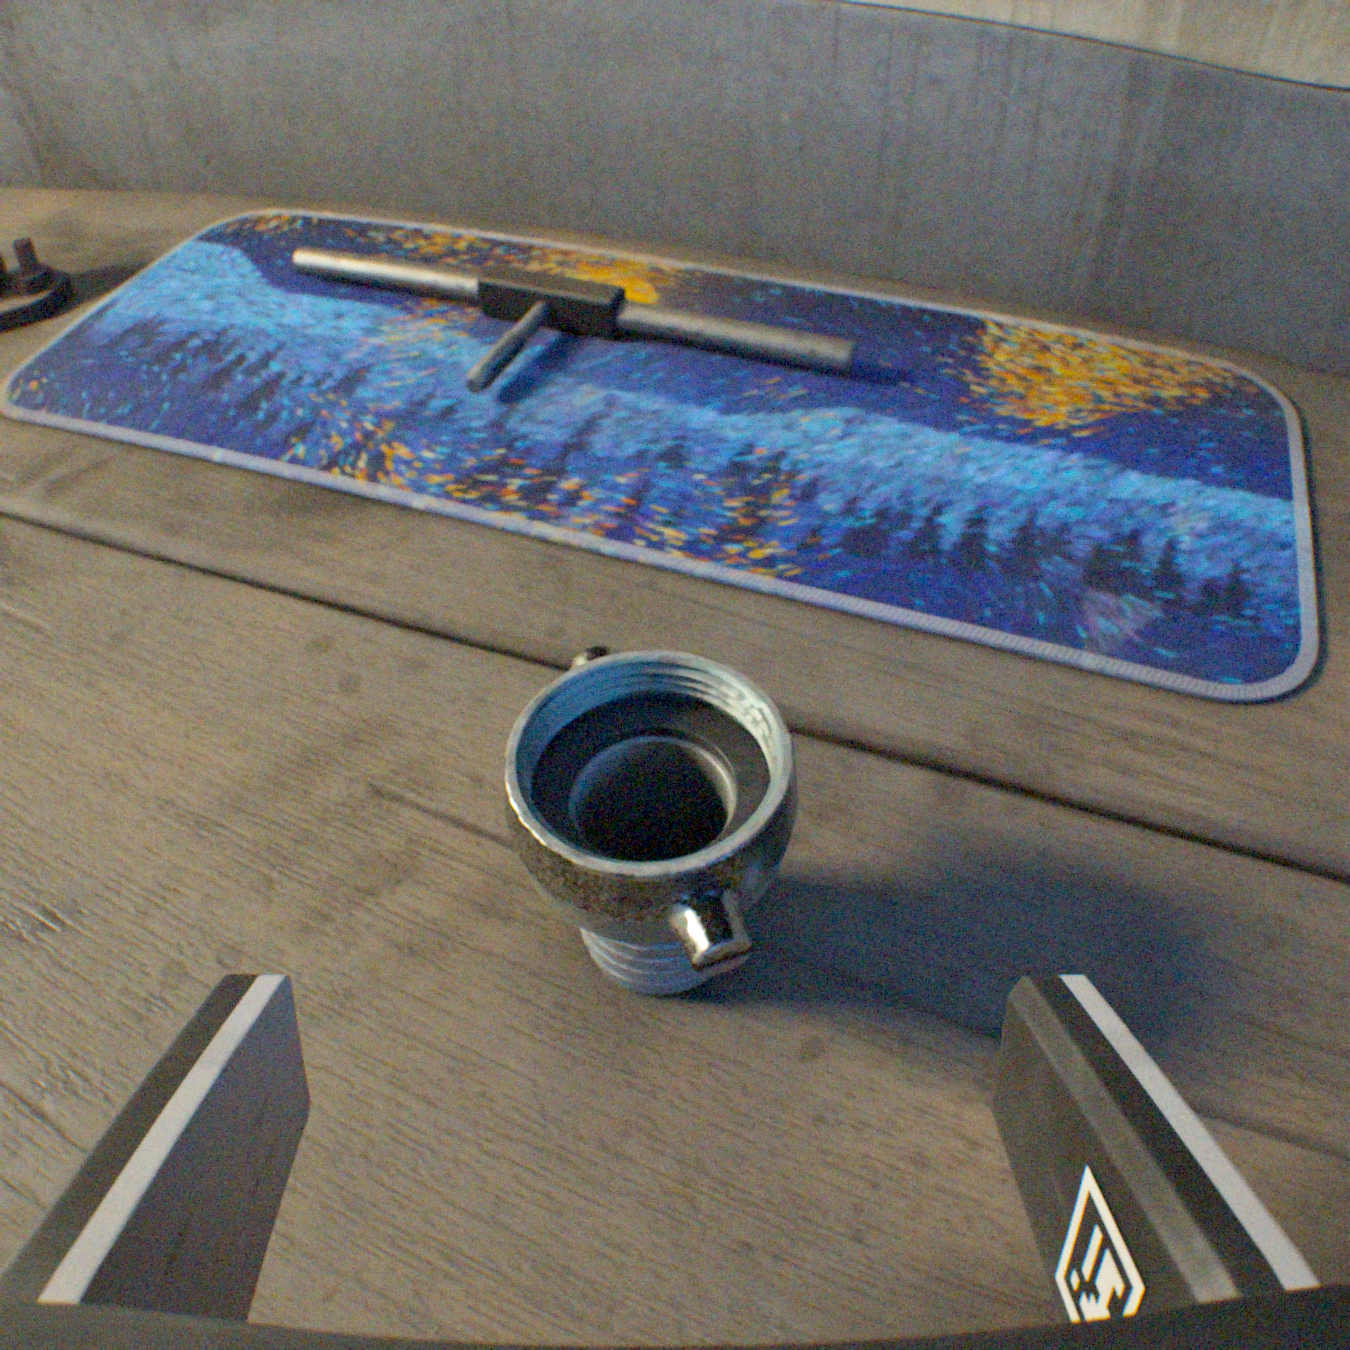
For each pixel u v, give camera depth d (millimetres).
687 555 277
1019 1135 115
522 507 291
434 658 255
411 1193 172
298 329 361
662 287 376
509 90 403
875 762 232
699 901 153
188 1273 85
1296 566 272
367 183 457
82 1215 75
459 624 264
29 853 217
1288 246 340
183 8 416
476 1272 163
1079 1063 103
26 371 353
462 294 360
